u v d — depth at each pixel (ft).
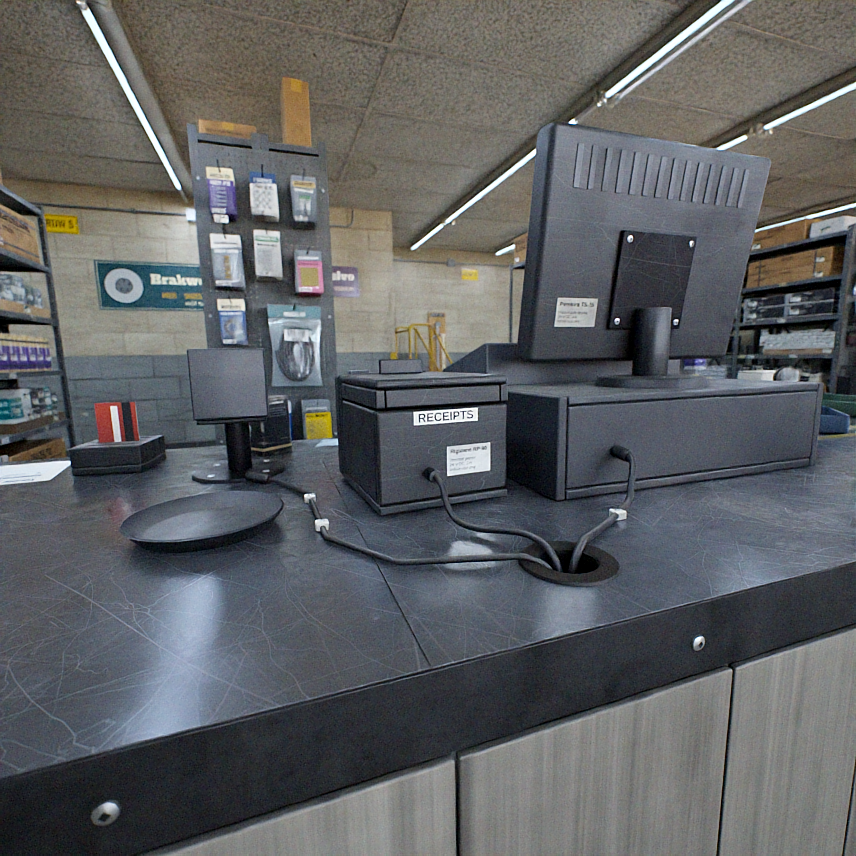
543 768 0.857
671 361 2.559
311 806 0.713
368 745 0.729
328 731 0.703
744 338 27.851
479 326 21.995
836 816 1.228
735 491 1.678
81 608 0.960
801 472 1.922
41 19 6.532
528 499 1.631
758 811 1.106
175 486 1.891
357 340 15.637
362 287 15.453
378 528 1.380
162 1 6.253
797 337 13.372
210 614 0.927
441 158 11.340
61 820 0.595
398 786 0.757
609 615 0.897
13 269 9.341
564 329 1.914
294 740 0.687
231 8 6.399
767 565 1.094
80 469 2.091
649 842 0.987
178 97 8.522
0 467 2.276
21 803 0.577
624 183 1.800
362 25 6.774
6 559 1.210
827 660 1.114
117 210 12.875
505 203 14.792
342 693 0.704
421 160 11.446
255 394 1.872
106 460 2.104
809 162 12.016
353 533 1.344
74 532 1.395
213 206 6.622
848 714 1.179
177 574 1.105
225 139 6.916
